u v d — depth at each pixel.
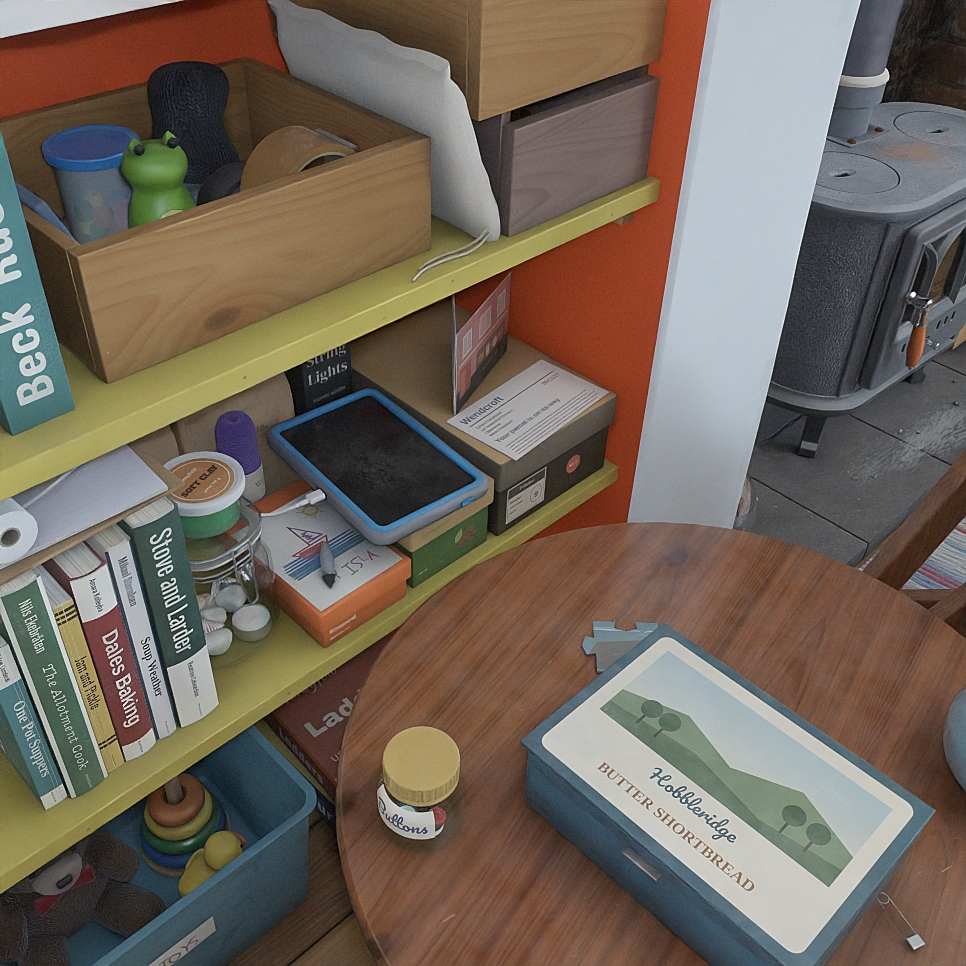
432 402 1.179
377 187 0.832
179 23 0.939
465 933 0.740
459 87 0.841
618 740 0.779
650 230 1.076
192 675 0.928
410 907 0.754
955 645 0.962
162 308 0.743
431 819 0.759
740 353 1.289
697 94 0.966
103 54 0.904
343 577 1.038
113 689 0.869
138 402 0.726
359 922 0.752
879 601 1.003
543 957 0.729
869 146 1.789
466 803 0.821
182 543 0.844
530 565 1.027
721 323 1.213
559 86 0.891
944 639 0.968
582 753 0.769
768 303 1.277
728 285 1.180
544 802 0.795
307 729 1.377
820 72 1.096
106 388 0.738
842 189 1.651
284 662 1.022
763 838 0.720
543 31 0.845
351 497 1.057
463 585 1.003
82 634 0.820
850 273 1.695
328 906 1.296
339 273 0.847
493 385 1.208
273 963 1.240
